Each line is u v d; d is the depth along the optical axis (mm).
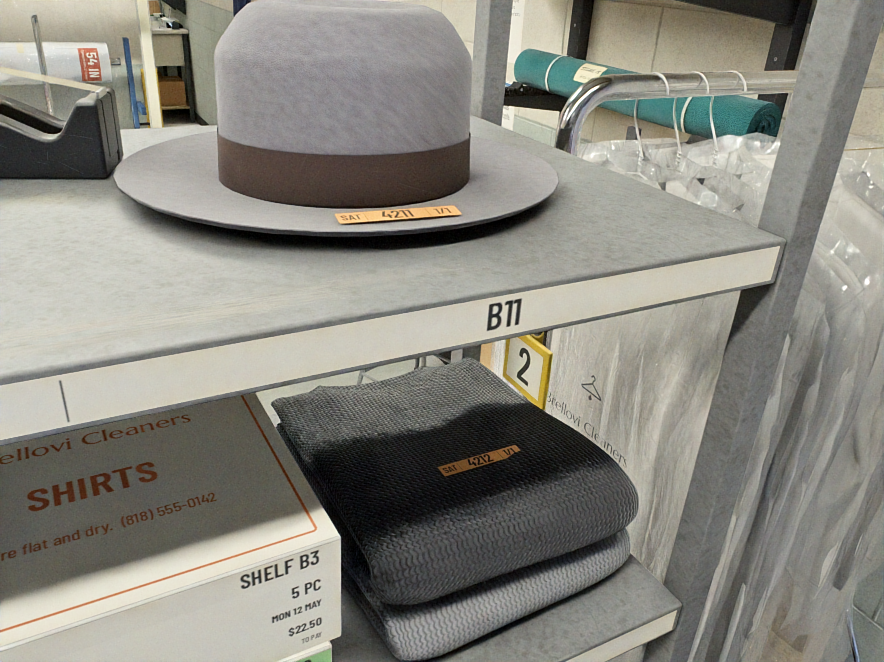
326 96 427
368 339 350
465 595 555
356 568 579
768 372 527
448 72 457
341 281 373
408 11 448
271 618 434
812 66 439
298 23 423
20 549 411
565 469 594
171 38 7245
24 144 484
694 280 446
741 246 456
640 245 446
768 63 1618
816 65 437
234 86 441
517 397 731
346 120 434
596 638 586
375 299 356
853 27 415
